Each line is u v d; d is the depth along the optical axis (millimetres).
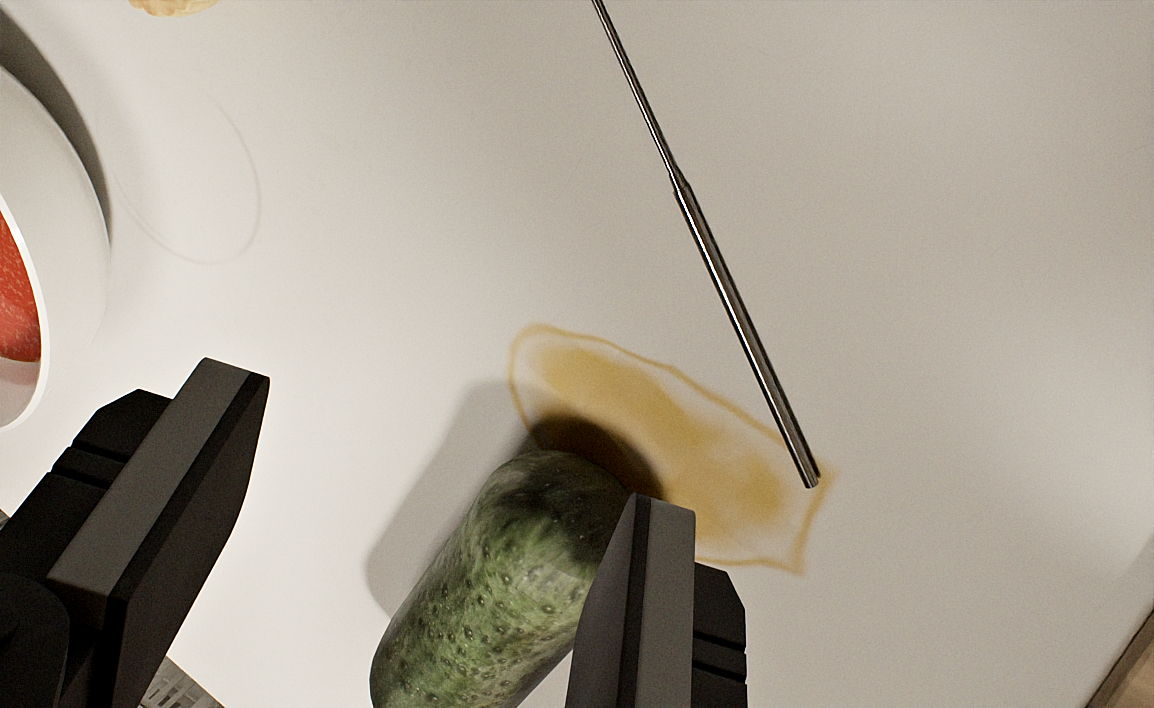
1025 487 320
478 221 362
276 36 364
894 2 277
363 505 450
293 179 389
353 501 452
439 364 398
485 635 369
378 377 414
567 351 369
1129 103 265
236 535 497
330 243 395
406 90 352
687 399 358
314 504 463
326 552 474
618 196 336
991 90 277
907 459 333
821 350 329
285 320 422
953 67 278
